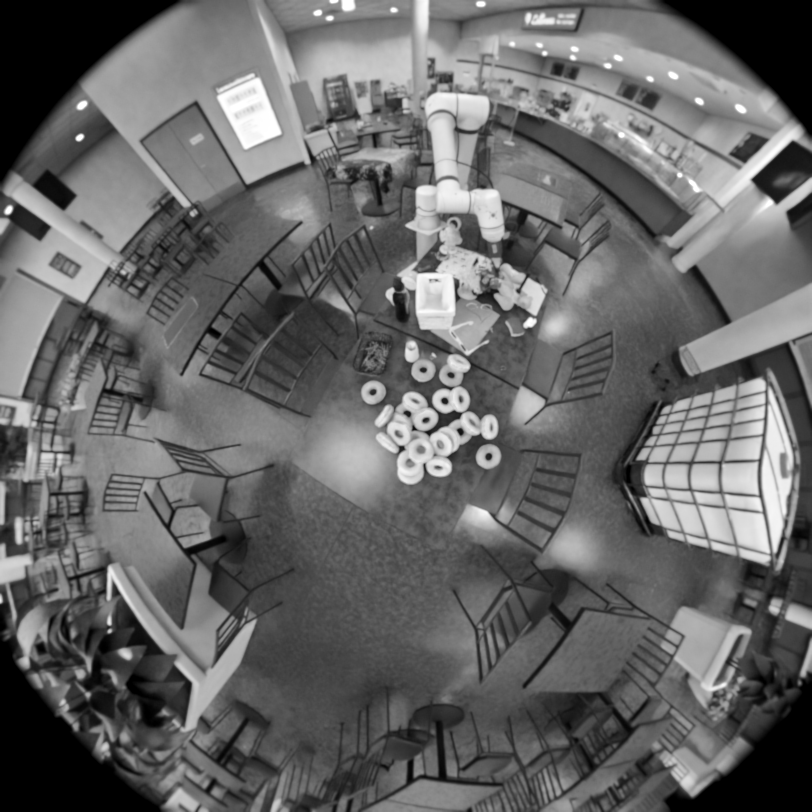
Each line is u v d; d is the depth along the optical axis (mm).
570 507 664
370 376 898
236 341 1276
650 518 1204
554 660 583
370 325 950
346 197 2321
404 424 765
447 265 1027
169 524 997
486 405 868
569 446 1546
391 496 800
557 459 1528
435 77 3293
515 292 989
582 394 1635
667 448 1075
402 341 930
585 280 1930
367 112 4352
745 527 401
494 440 839
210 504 1030
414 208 2185
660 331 1813
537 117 2652
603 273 1979
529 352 917
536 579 1305
